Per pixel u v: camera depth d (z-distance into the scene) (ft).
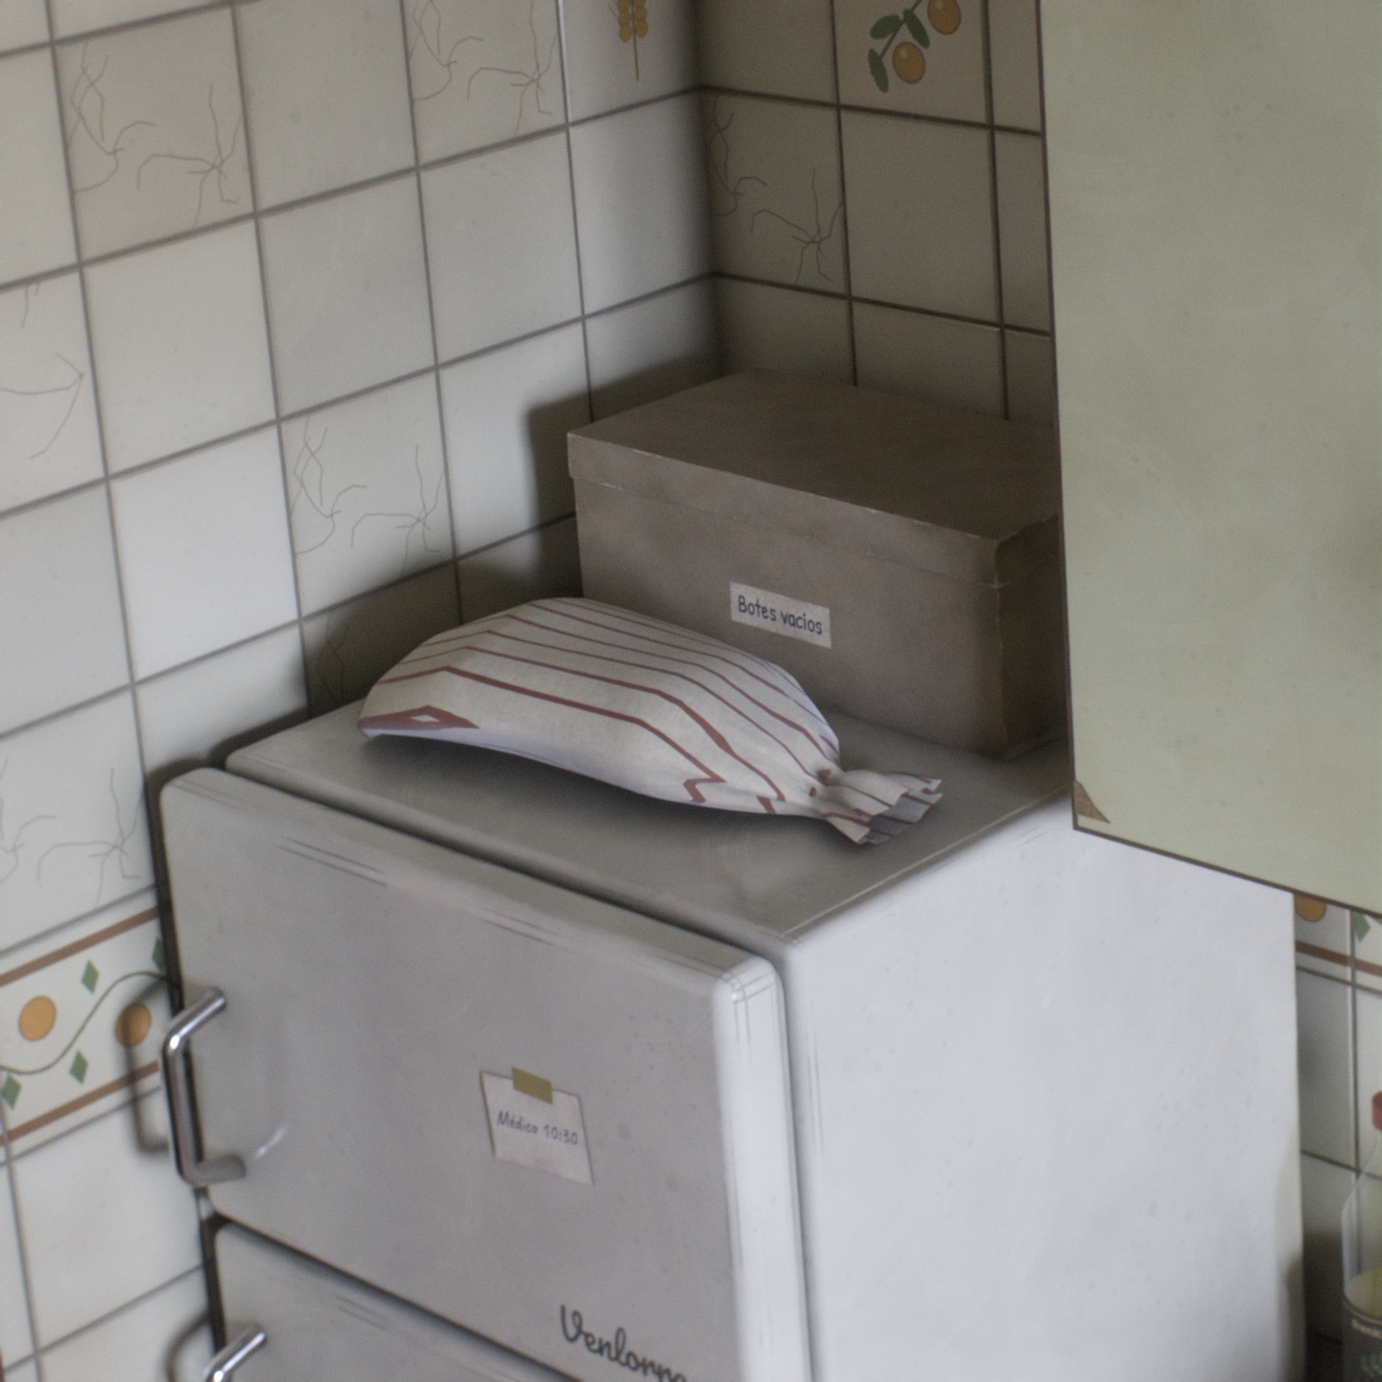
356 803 8.256
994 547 8.052
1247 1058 8.663
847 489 8.443
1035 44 8.720
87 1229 8.590
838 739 8.398
